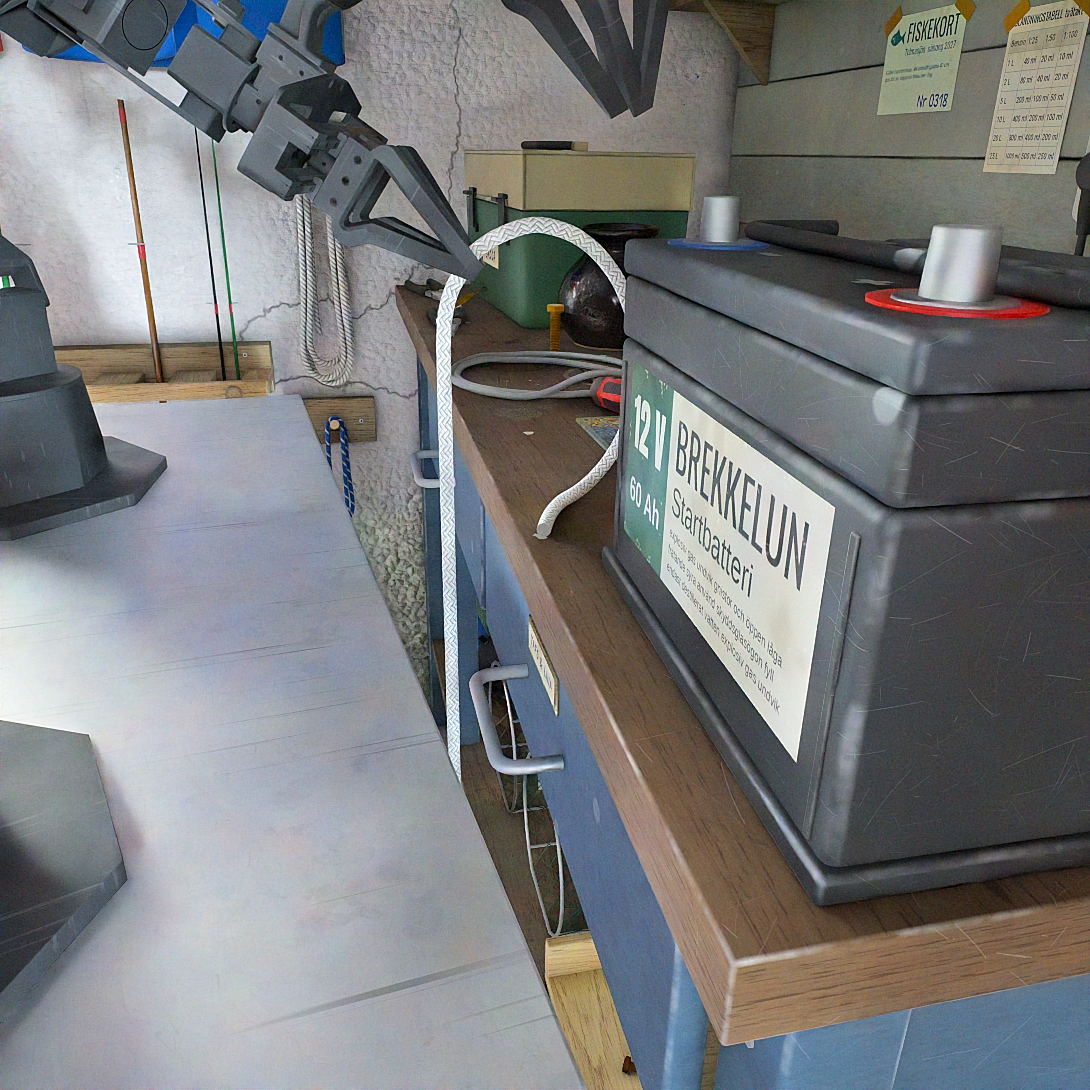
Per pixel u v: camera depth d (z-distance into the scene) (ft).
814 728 0.876
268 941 0.950
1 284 4.605
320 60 1.462
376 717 1.330
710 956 0.868
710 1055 1.204
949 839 0.891
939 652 0.795
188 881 1.026
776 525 0.927
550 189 3.516
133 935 0.955
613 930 1.385
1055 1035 1.100
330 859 1.062
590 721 1.272
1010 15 2.934
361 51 4.542
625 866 1.292
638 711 1.184
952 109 3.243
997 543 0.761
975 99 3.125
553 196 3.529
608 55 1.275
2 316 2.036
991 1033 1.069
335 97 1.550
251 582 1.737
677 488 1.216
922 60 3.381
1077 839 0.918
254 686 1.401
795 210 4.393
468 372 2.999
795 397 0.872
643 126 4.973
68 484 2.095
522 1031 0.858
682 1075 1.181
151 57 1.523
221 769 1.212
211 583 1.731
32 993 0.887
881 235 3.717
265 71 1.486
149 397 4.495
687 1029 1.148
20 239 4.545
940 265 0.765
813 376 0.834
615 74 1.299
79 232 4.584
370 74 4.587
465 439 2.418
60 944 0.928
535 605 1.613
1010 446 0.726
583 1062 2.969
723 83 4.979
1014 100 2.944
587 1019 3.117
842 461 0.793
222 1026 0.857
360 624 1.590
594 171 3.532
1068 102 2.731
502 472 2.063
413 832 1.106
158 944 0.944
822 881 0.863
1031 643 0.812
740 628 1.035
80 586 1.710
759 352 0.944
